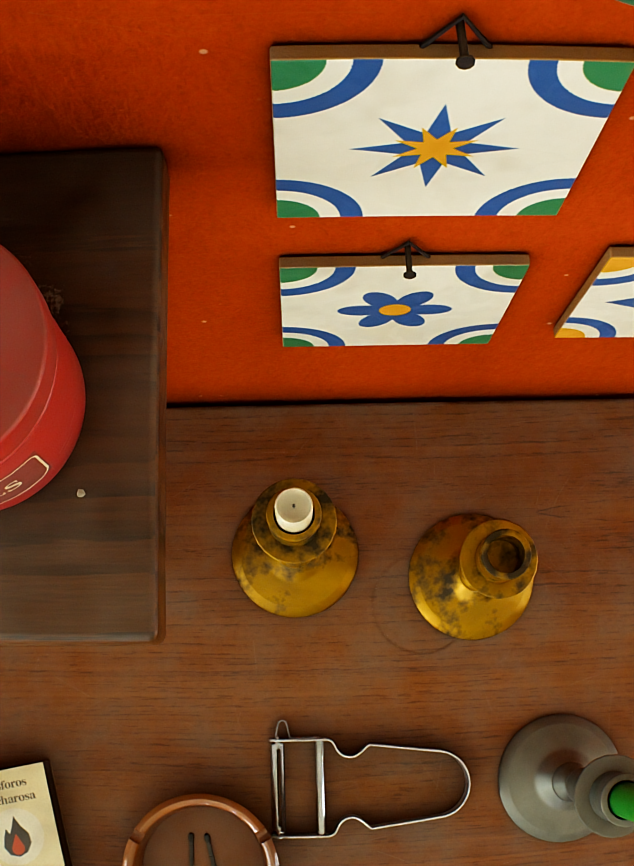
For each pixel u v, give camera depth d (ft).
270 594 2.529
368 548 2.589
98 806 2.449
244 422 2.663
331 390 2.618
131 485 1.293
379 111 1.283
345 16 1.133
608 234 1.717
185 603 2.560
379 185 1.482
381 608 2.555
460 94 1.245
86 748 2.481
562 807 2.385
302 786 2.459
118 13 1.116
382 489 2.622
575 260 1.827
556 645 2.531
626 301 1.949
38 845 2.353
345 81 1.215
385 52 1.172
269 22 1.142
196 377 2.485
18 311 1.096
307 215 1.575
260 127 1.371
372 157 1.400
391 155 1.395
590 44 1.183
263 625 2.548
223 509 2.613
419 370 2.466
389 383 2.567
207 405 2.732
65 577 1.267
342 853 2.422
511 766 2.437
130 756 2.477
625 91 1.282
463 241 1.745
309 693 2.510
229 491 2.623
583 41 1.177
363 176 1.454
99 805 2.450
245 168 1.483
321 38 1.175
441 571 2.525
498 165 1.424
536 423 2.658
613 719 2.489
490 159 1.407
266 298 1.991
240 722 2.495
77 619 1.255
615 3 1.103
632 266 1.781
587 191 1.562
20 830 2.361
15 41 1.157
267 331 2.176
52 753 2.478
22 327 1.092
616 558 2.579
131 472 1.296
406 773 2.465
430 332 2.114
